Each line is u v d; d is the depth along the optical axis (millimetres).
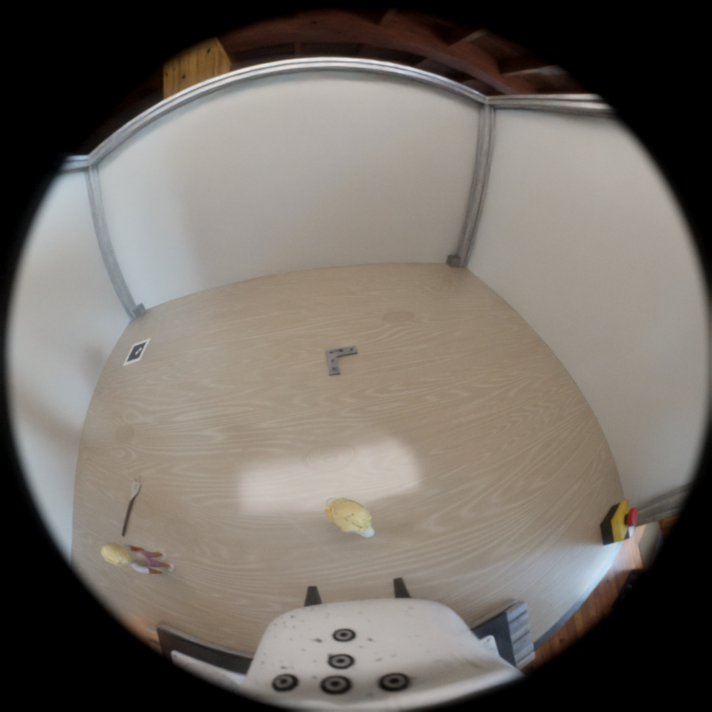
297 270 648
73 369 197
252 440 285
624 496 128
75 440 154
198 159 285
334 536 206
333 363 385
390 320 480
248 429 297
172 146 201
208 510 204
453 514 221
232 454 267
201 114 163
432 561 180
